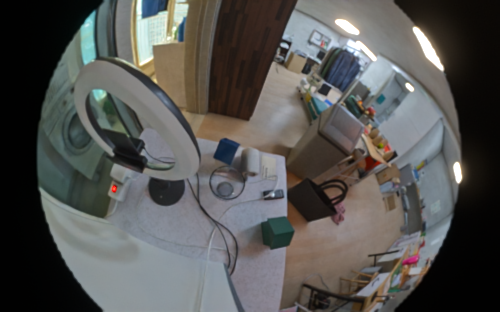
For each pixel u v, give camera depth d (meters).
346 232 1.113
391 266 0.464
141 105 0.074
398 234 1.232
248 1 0.488
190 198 0.326
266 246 0.304
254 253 0.287
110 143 0.155
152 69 1.701
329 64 1.442
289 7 0.496
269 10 0.550
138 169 0.137
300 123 1.931
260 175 0.419
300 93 2.637
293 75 3.344
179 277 0.117
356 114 1.050
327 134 0.838
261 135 1.555
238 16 0.616
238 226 0.320
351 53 1.067
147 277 0.077
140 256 0.127
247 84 1.199
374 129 0.945
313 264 0.865
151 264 0.120
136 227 0.231
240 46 0.862
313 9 1.562
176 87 1.237
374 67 1.769
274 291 0.227
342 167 1.677
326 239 1.033
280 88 2.467
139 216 0.250
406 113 1.100
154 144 0.377
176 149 0.124
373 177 1.853
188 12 0.499
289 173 1.363
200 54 0.866
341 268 0.844
